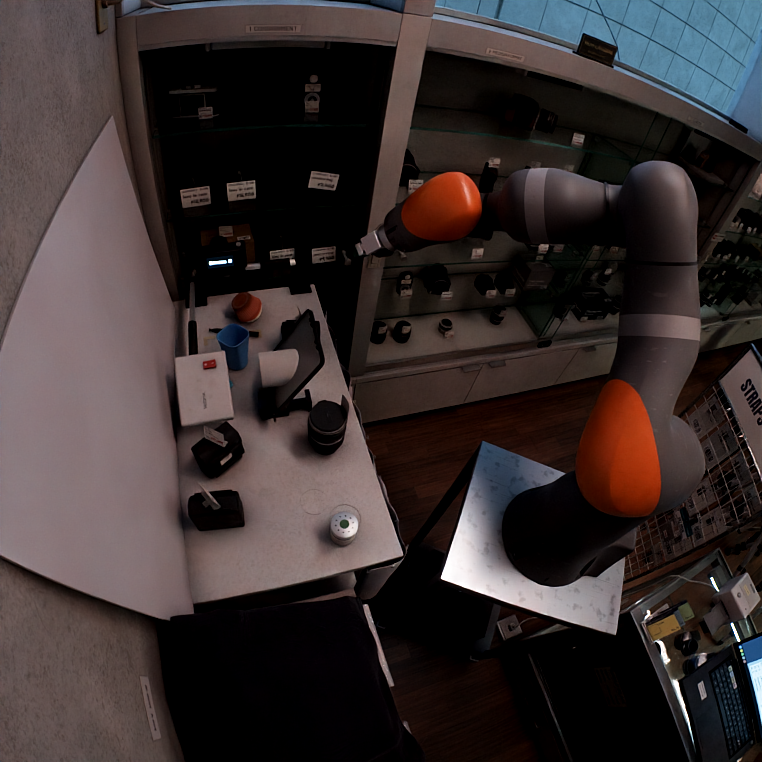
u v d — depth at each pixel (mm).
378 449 2132
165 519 646
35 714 191
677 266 507
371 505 826
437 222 744
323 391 980
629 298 579
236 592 679
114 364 569
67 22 350
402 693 1441
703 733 652
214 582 683
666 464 528
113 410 534
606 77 980
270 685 517
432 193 726
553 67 933
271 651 557
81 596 350
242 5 641
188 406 804
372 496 838
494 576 824
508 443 2273
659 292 532
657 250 512
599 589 826
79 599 343
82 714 256
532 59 905
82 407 437
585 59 923
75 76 427
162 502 654
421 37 806
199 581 678
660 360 540
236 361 942
